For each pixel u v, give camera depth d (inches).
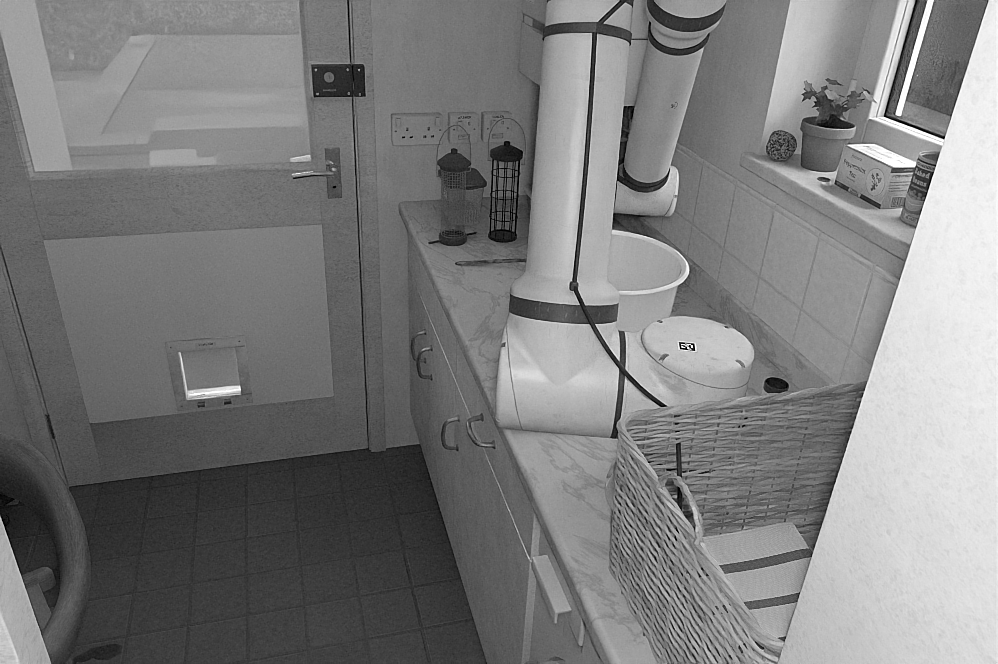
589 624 41.33
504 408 43.61
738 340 44.14
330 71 82.92
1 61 76.36
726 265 70.28
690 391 41.98
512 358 43.25
